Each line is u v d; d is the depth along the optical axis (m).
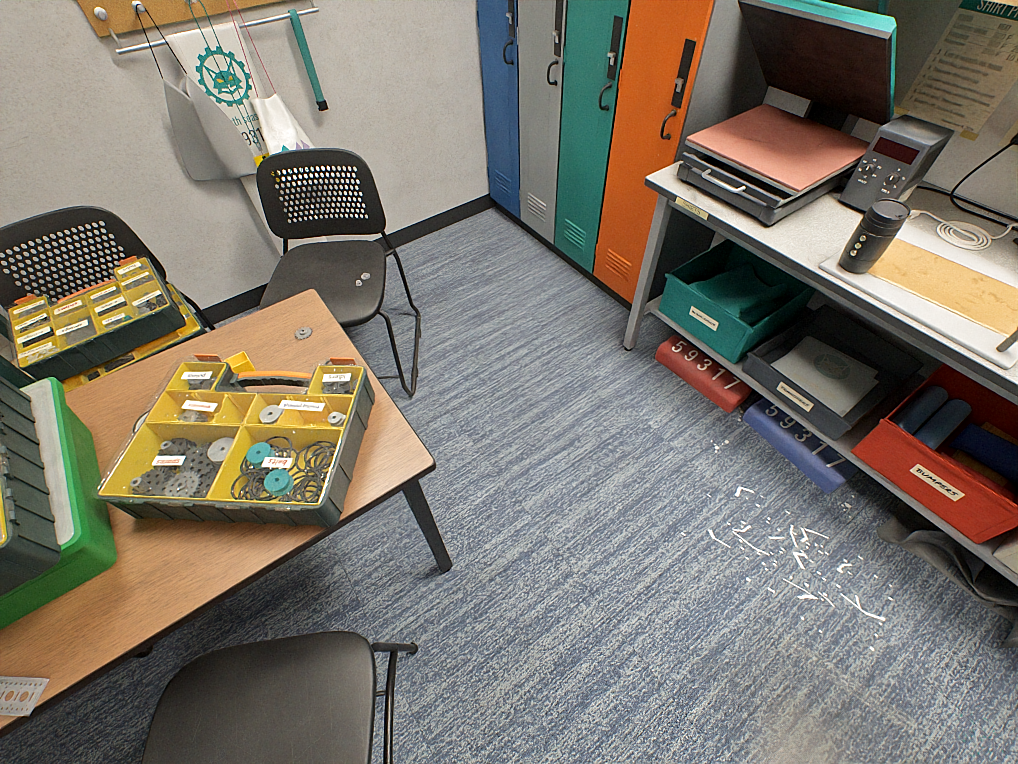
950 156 1.360
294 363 1.127
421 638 1.419
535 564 1.543
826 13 1.058
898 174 1.213
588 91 1.766
